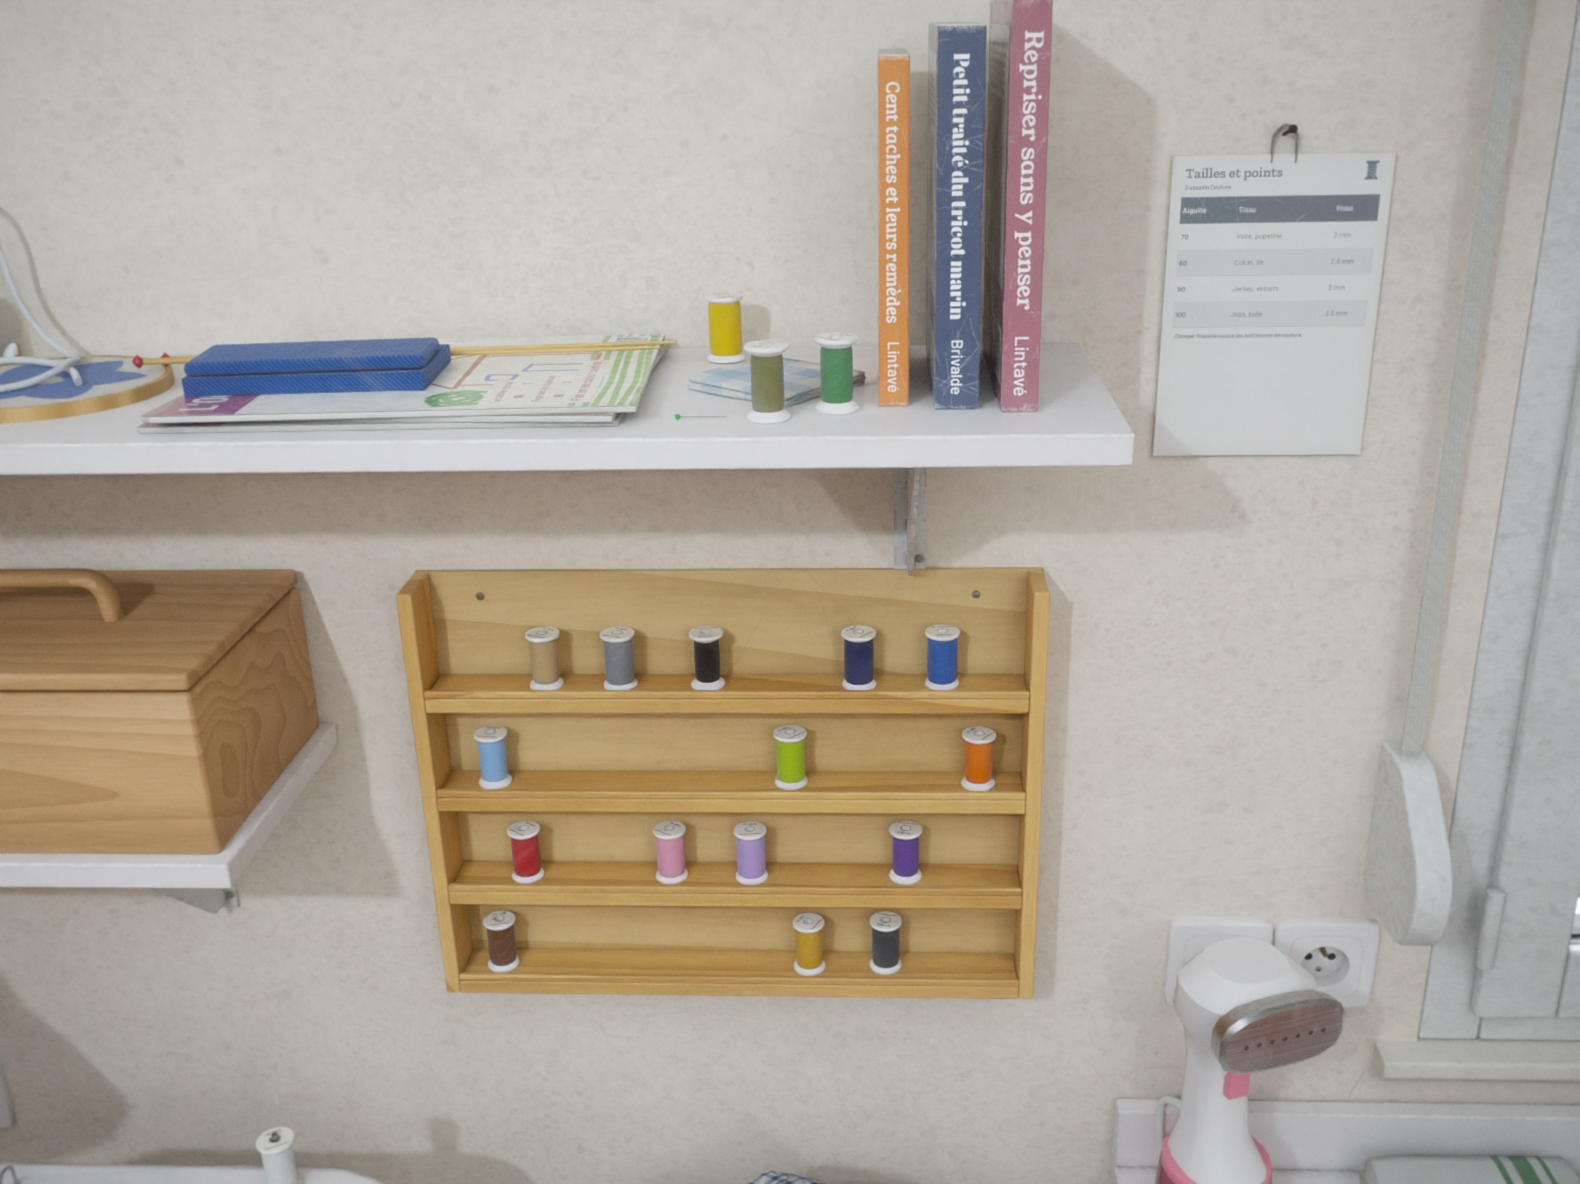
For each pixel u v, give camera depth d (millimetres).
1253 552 1119
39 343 1106
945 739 1180
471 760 1208
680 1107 1334
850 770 1195
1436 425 1077
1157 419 1080
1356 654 1145
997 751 1182
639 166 1039
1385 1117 1274
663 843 1191
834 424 870
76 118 1046
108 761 994
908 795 1146
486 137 1037
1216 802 1197
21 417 918
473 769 1211
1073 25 992
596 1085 1330
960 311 873
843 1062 1307
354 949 1290
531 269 1068
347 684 1197
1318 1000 1081
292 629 1144
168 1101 1360
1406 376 1065
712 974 1230
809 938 1214
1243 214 1026
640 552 1143
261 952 1296
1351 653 1144
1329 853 1208
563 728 1194
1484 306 1045
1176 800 1198
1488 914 1193
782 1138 1341
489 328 1086
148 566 1168
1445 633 1135
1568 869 1183
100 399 938
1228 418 1078
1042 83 818
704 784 1179
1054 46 997
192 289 1086
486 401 890
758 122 1024
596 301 1075
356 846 1252
